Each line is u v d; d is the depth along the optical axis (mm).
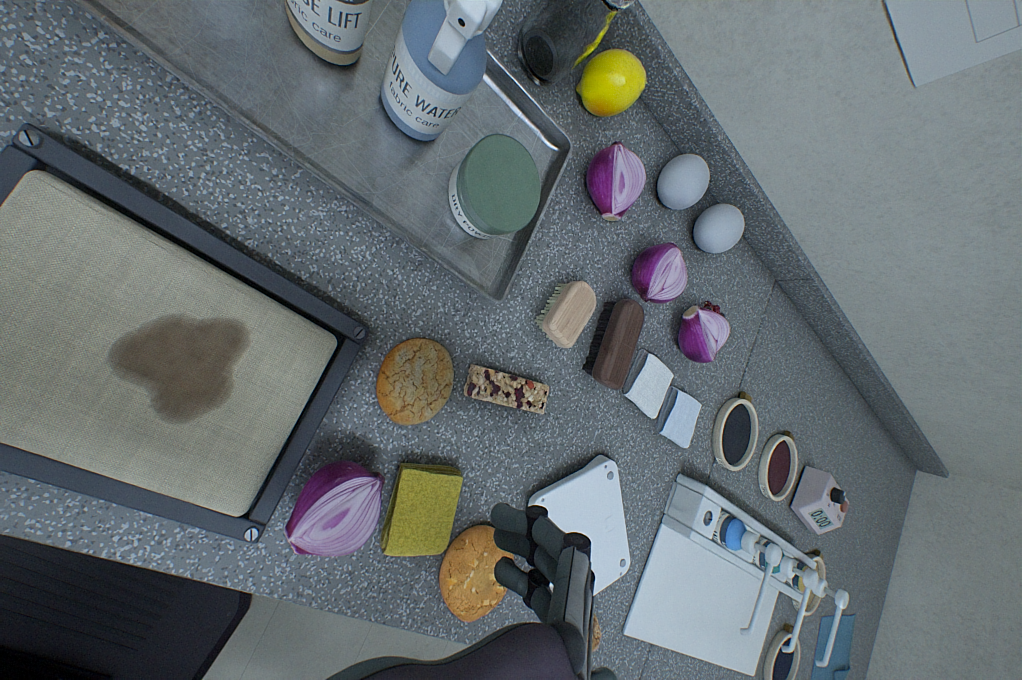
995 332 594
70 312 256
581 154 489
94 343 262
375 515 343
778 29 405
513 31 436
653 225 556
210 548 328
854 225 558
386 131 373
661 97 513
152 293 275
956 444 925
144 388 275
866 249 582
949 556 1007
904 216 509
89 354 261
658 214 560
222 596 871
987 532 977
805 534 817
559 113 470
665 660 621
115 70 285
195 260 288
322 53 332
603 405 529
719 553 588
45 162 260
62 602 748
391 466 397
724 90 486
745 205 598
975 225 474
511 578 234
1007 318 563
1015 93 357
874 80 401
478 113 417
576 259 494
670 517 589
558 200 476
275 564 352
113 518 298
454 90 295
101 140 284
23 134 252
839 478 879
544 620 215
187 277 284
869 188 501
